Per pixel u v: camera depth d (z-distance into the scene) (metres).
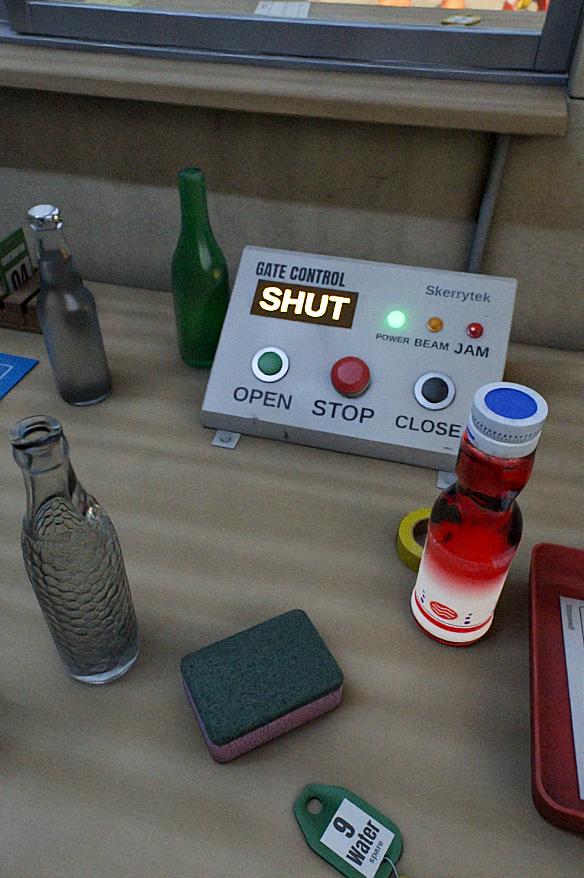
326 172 0.739
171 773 0.427
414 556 0.536
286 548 0.563
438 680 0.475
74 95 0.760
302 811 0.407
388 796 0.418
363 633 0.503
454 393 0.629
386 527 0.581
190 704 0.456
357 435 0.635
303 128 0.716
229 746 0.418
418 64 0.706
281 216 0.785
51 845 0.397
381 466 0.639
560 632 0.501
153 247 0.857
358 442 0.638
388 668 0.482
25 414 0.694
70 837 0.400
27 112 0.788
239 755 0.435
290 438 0.658
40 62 0.726
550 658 0.485
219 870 0.388
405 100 0.634
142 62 0.733
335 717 0.454
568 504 0.604
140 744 0.440
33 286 0.815
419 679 0.475
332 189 0.749
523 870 0.389
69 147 0.801
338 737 0.444
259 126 0.727
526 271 0.751
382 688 0.470
